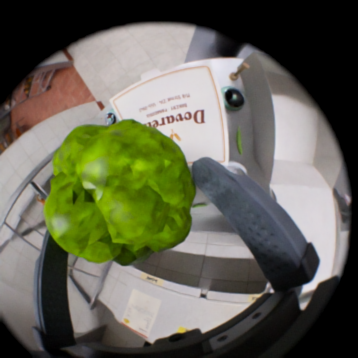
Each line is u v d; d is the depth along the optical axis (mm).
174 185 56
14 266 209
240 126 170
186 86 90
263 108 70
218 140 156
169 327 255
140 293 389
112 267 553
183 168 61
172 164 52
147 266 485
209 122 135
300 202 100
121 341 244
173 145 55
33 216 427
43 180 481
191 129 158
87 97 638
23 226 346
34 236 426
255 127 139
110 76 428
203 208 490
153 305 337
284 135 105
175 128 166
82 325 318
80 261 694
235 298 185
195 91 94
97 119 257
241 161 248
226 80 83
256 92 55
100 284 469
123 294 424
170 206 60
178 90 101
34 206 434
